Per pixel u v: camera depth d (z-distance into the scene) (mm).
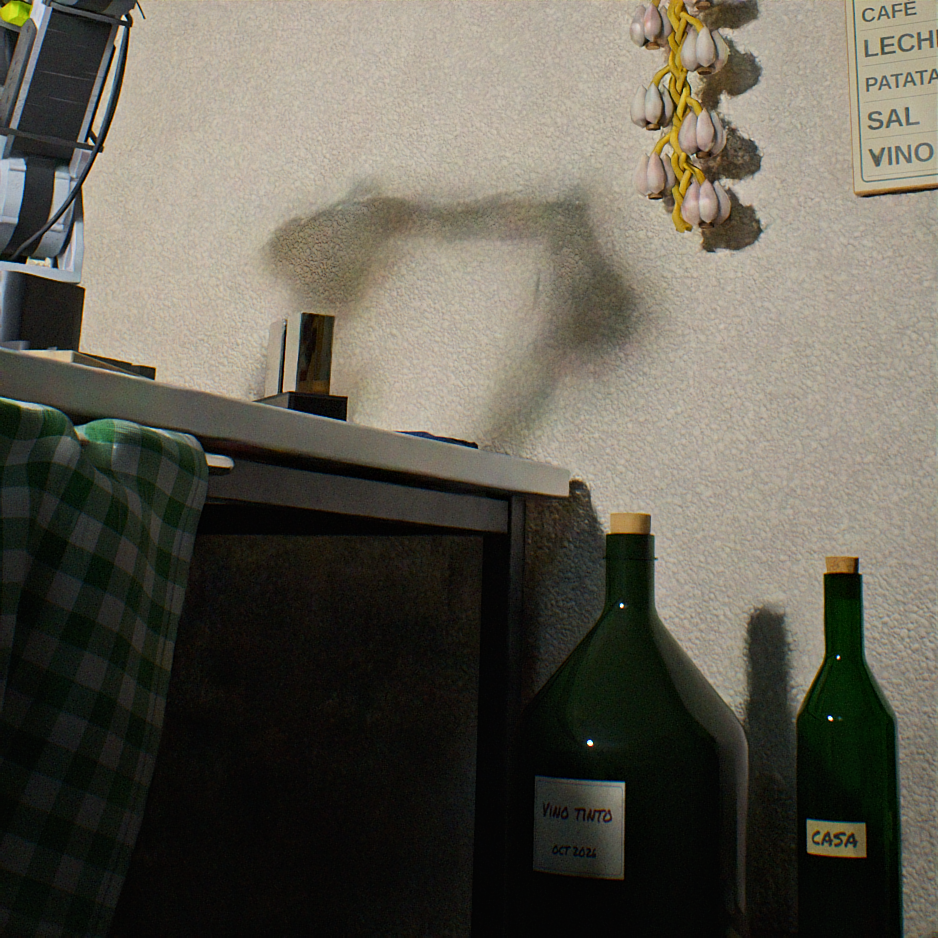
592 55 1641
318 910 1500
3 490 814
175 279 1822
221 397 1054
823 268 1452
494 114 1677
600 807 1120
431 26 1752
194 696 1641
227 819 1578
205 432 1034
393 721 1523
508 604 1414
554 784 1141
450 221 1664
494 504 1419
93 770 821
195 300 1798
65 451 849
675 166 1496
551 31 1674
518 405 1561
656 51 1605
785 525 1397
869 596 1343
